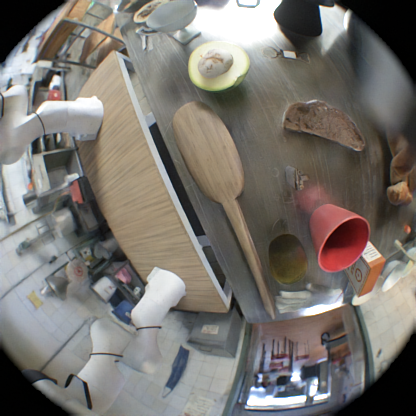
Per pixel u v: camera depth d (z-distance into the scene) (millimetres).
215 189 257
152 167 382
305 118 170
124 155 399
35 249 972
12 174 734
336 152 178
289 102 179
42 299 800
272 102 190
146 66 219
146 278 620
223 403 491
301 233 255
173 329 1786
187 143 243
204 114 210
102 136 403
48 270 1060
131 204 462
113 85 316
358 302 200
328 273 260
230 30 140
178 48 185
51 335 618
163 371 1037
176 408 458
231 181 238
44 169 954
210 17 128
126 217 497
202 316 1468
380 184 147
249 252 281
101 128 392
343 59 81
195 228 1037
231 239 314
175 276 519
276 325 1587
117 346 227
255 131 220
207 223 319
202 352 1200
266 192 253
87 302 1394
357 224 149
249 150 236
